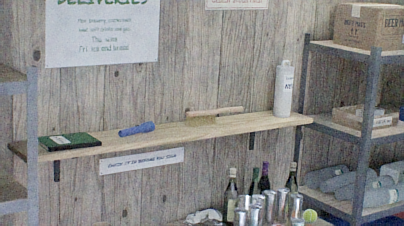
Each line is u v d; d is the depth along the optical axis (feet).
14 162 8.383
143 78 9.248
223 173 10.494
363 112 9.973
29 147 6.804
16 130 8.308
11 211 6.839
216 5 9.701
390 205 10.839
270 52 10.525
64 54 8.465
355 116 10.451
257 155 10.842
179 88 9.643
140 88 9.254
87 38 8.607
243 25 10.087
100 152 8.330
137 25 9.002
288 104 10.309
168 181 9.890
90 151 8.243
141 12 8.995
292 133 11.208
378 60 9.745
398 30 10.363
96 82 8.830
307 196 11.094
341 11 10.526
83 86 8.729
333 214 10.651
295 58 10.874
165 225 9.888
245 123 9.886
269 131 10.884
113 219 9.458
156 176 9.741
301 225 8.967
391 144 12.894
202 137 9.239
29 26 8.117
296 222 8.963
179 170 9.969
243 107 10.441
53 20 8.278
